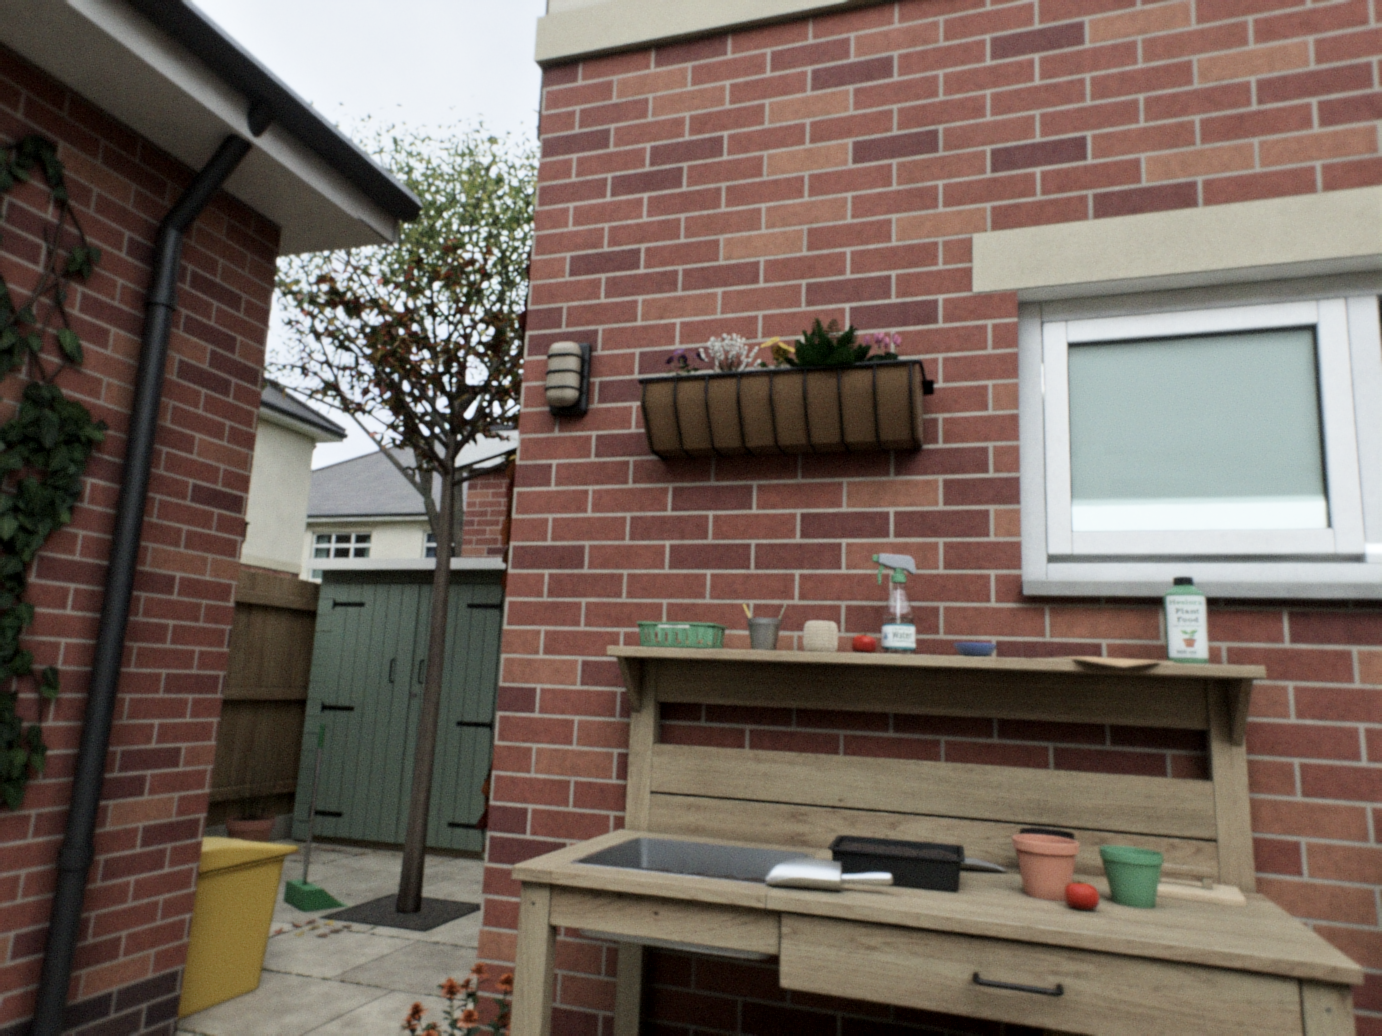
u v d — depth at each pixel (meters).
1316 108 2.096
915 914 1.503
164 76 2.563
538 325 2.627
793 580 2.270
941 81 2.381
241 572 6.209
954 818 2.009
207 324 3.078
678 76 2.628
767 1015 2.113
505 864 2.371
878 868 1.698
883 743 2.138
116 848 2.747
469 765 6.132
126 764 2.778
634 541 2.419
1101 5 2.288
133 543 2.705
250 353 3.249
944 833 1.998
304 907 4.573
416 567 6.409
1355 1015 1.792
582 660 2.405
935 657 1.928
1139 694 1.935
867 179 2.396
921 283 2.303
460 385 5.065
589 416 2.525
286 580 6.593
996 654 2.096
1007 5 2.362
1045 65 2.304
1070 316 2.260
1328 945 1.431
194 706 3.007
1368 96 2.068
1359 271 2.085
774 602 2.275
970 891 1.680
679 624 2.143
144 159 2.871
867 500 2.248
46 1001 2.480
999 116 2.317
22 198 2.518
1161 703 1.920
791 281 2.412
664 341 2.495
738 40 2.588
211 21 2.581
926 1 2.433
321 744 4.823
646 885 1.646
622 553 2.423
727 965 2.158
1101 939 1.418
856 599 2.215
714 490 2.375
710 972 2.168
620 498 2.453
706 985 2.165
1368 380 2.044
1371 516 1.997
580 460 2.510
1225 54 2.177
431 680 4.803
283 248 3.569
